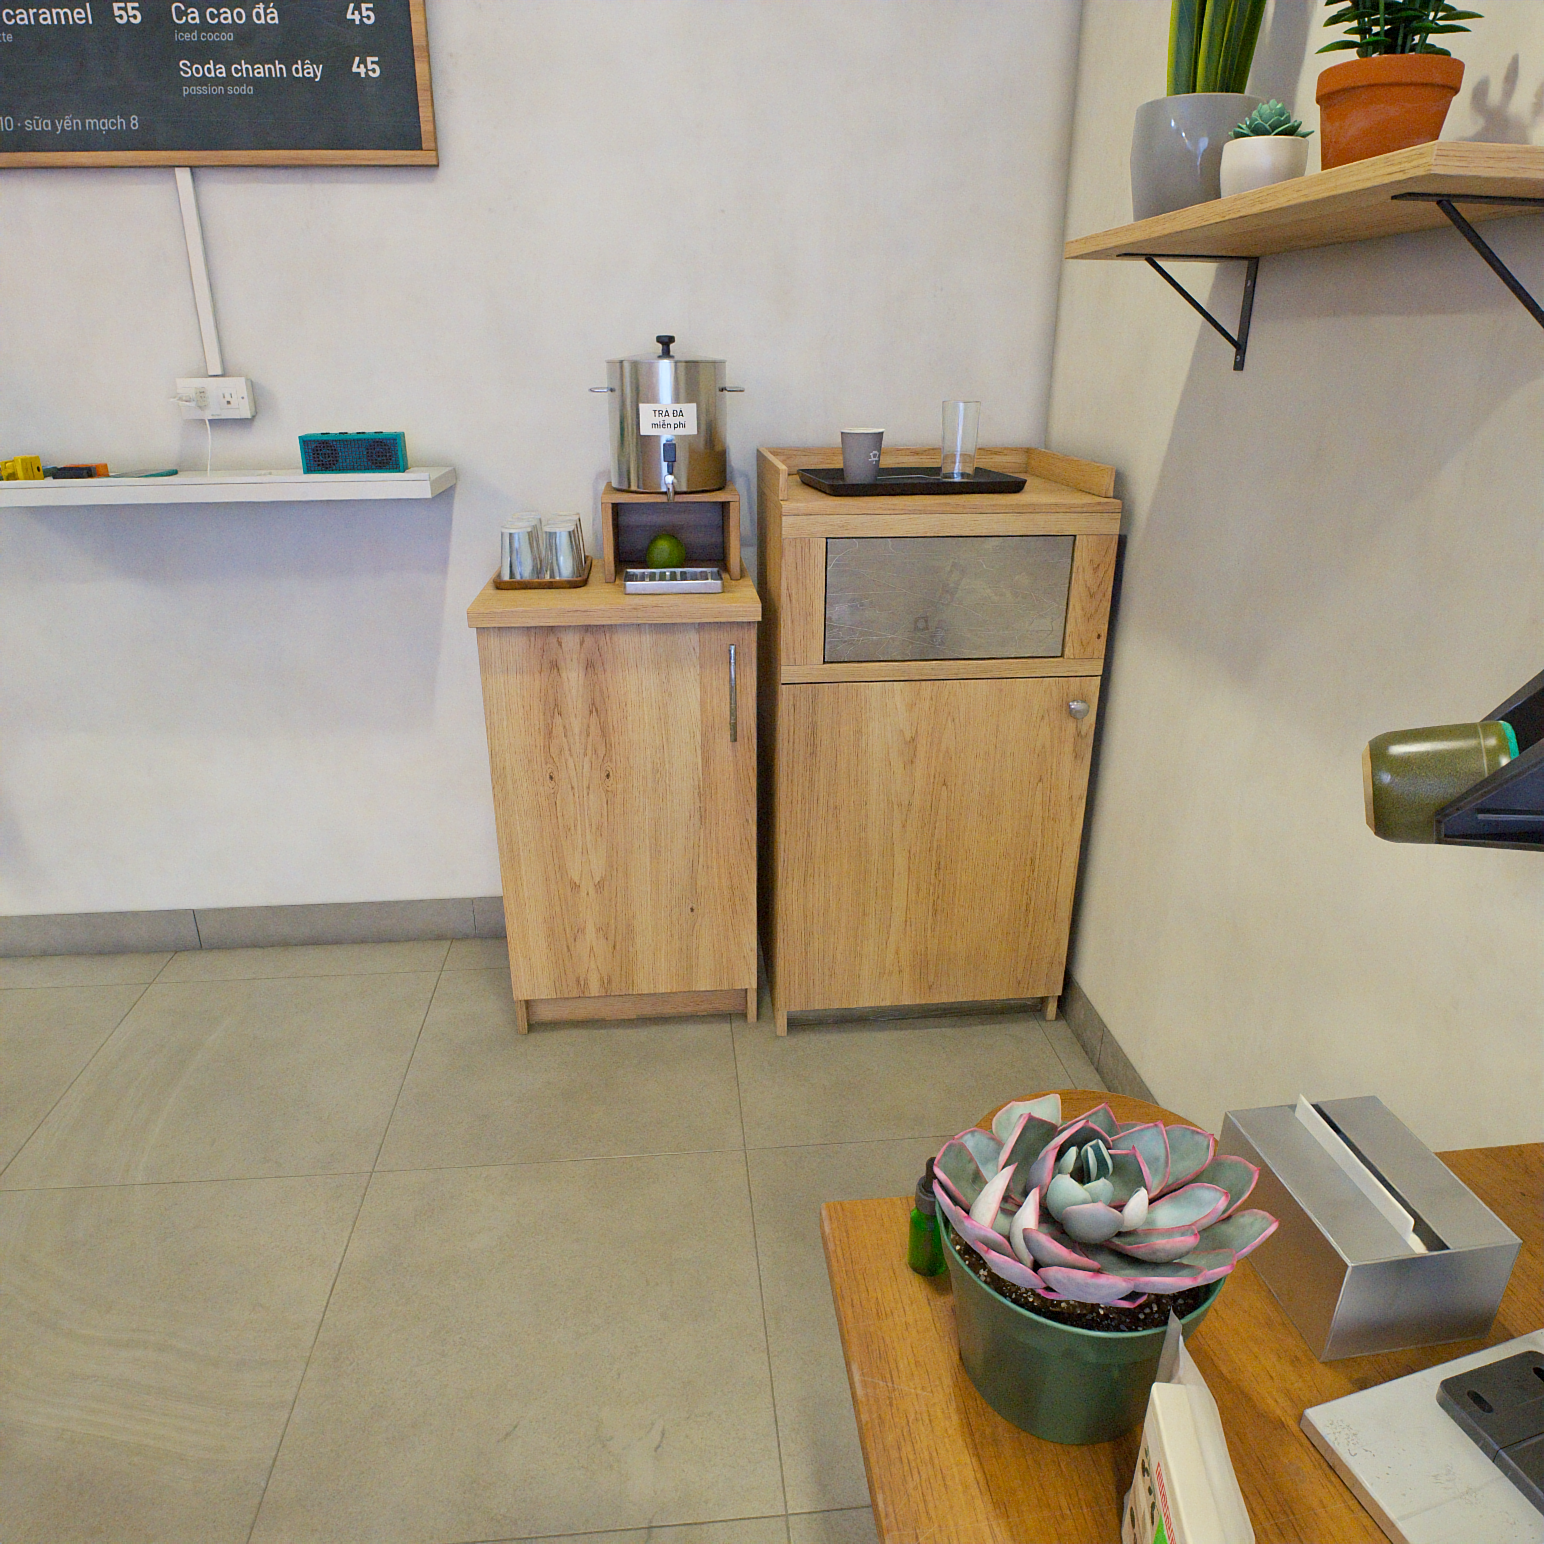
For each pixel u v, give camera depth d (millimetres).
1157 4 1536
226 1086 1865
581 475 2017
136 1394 1298
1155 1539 441
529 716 1766
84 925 2250
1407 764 411
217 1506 1169
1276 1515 510
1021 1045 1987
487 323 1903
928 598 1712
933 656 1751
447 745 2188
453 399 1945
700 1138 1749
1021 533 1682
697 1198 1623
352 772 2189
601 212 1855
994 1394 556
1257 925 1373
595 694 1763
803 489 1807
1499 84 914
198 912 2264
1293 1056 1299
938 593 1711
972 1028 2038
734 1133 1761
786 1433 1262
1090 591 1729
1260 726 1351
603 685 1759
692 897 1920
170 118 1727
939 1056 1956
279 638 2074
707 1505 1179
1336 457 1175
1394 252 1063
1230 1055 1451
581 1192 1634
